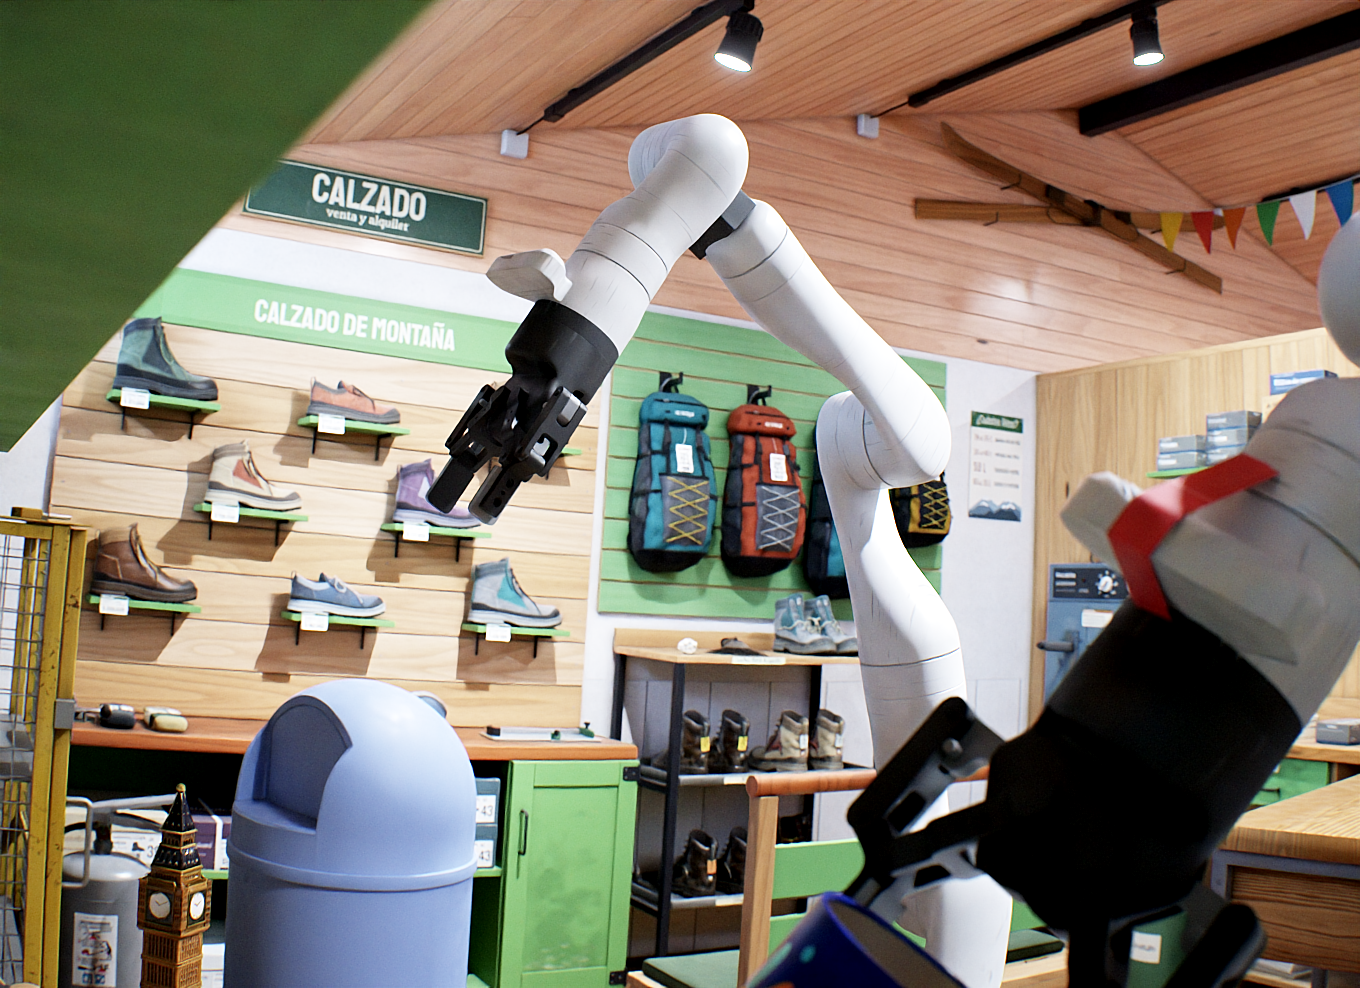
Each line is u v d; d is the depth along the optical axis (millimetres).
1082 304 5487
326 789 2119
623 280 968
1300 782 3275
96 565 3380
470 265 4166
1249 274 6139
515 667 3998
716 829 4261
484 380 4103
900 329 4965
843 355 1071
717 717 4330
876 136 5017
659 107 4325
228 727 3388
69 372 533
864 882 416
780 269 1046
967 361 5107
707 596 4361
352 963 2052
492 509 892
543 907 3505
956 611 4892
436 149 4173
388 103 3668
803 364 4699
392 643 3828
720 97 4327
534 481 4129
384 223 4030
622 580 4236
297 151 3951
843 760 4544
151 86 190
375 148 4074
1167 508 369
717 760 4022
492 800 3525
